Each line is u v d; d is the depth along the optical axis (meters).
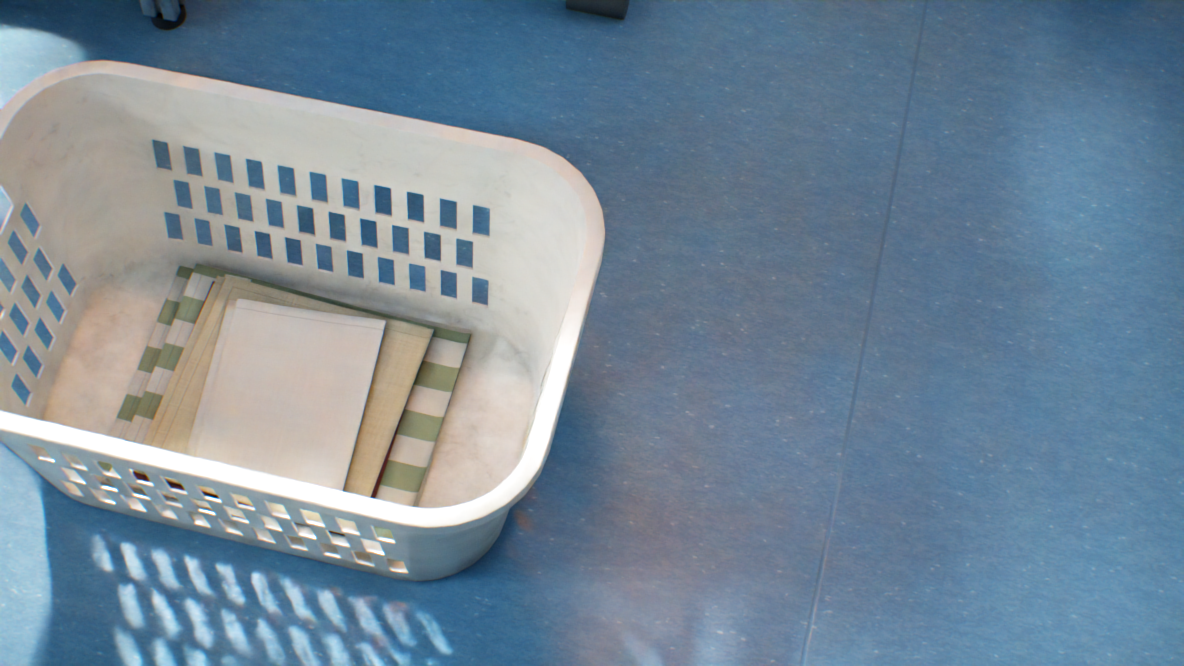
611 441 1.910
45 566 1.833
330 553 1.808
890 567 1.847
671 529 1.864
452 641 1.804
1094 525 1.870
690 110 2.110
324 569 1.838
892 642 1.808
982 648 1.806
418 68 2.133
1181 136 2.105
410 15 2.170
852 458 1.904
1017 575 1.844
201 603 1.818
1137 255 2.027
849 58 2.149
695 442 1.910
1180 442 1.917
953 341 1.971
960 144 2.094
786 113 2.110
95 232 1.939
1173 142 2.101
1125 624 1.819
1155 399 1.941
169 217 2.032
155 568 1.835
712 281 2.002
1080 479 1.895
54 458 1.723
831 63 2.145
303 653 1.795
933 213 2.048
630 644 1.805
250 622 1.809
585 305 1.684
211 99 1.798
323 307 1.945
